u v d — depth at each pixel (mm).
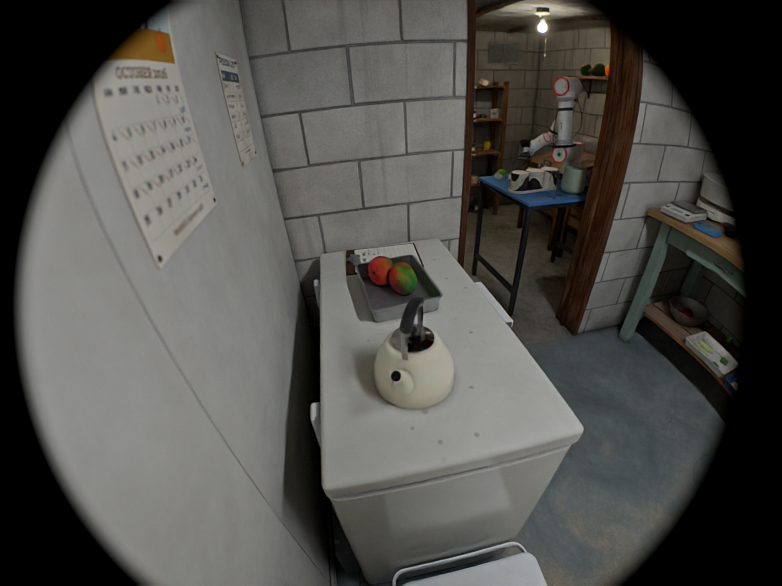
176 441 360
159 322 369
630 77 1260
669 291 2036
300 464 972
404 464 611
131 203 334
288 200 1329
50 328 208
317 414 753
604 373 1803
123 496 252
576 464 1385
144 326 338
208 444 437
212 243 568
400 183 1364
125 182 325
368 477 597
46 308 206
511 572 829
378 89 1150
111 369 274
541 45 3202
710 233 1284
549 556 1094
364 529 727
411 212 1444
